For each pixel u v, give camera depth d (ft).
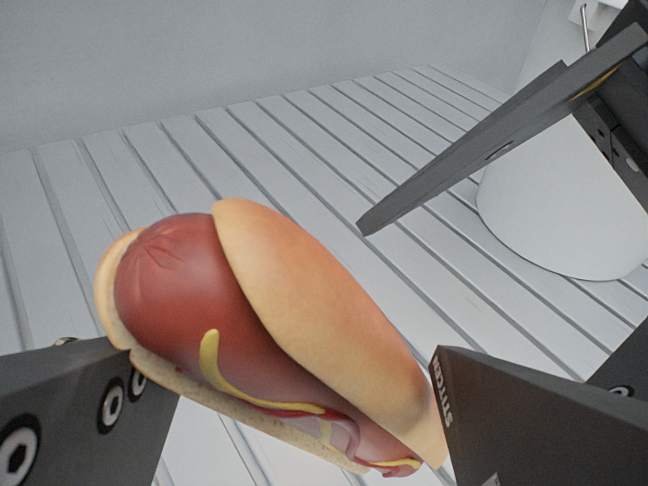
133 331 0.185
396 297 1.319
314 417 0.274
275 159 1.821
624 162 0.430
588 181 1.203
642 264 1.586
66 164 1.636
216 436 0.953
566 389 0.198
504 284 1.413
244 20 2.398
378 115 2.254
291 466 0.924
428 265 1.440
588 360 1.220
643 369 0.342
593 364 1.211
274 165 1.786
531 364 1.189
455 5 3.413
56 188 1.524
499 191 1.512
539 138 1.273
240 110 2.118
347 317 0.214
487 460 0.244
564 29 1.109
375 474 0.930
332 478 0.915
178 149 1.866
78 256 1.349
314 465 0.931
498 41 4.138
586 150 1.160
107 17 1.970
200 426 0.965
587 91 0.317
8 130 2.015
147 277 0.176
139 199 1.529
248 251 0.175
